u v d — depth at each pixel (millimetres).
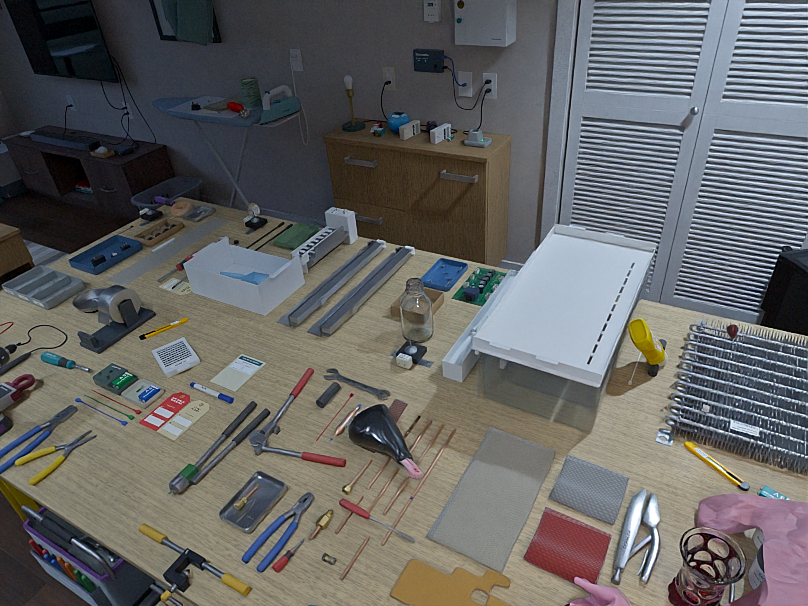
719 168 2428
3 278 3198
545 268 1462
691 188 2524
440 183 2752
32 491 1209
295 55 3126
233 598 991
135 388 1447
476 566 1009
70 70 4049
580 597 953
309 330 1599
